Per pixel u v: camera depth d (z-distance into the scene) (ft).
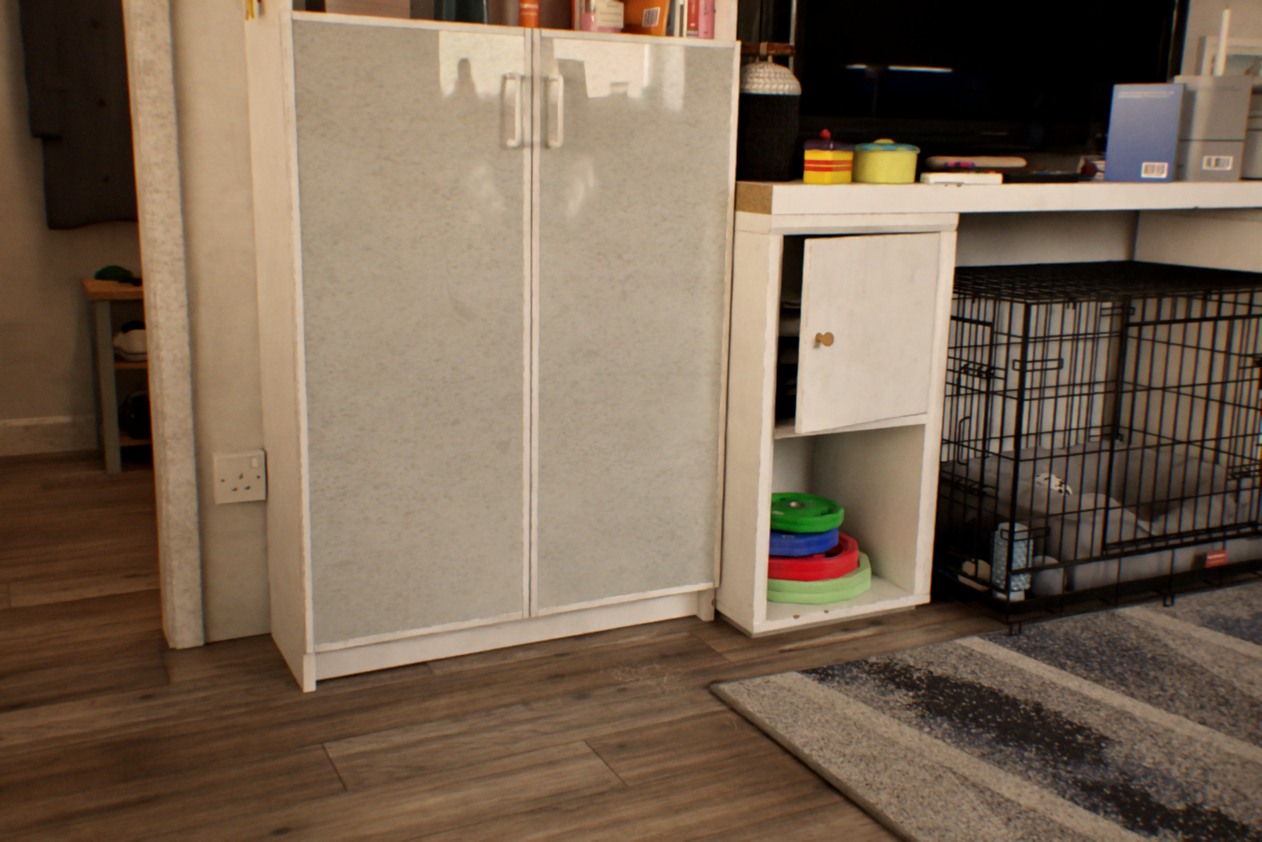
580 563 7.572
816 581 8.092
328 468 6.758
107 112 11.370
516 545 7.354
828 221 7.431
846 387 7.570
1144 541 8.295
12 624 7.895
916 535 8.281
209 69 7.041
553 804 5.904
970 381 9.991
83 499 10.475
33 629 7.822
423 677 7.223
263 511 7.653
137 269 11.988
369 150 6.527
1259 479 9.131
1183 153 9.082
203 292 7.252
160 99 6.912
